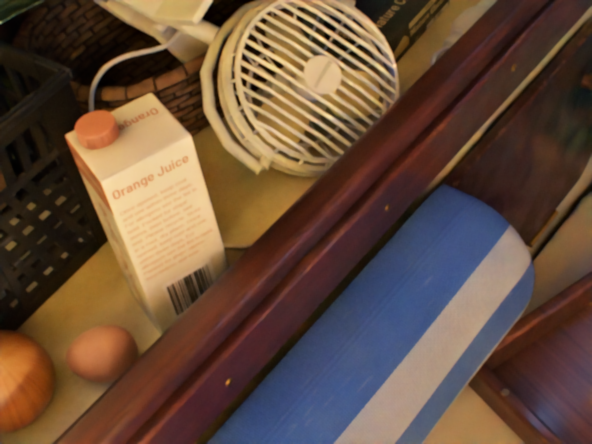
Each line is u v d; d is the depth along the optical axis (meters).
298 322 0.705
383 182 0.732
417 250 0.756
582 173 1.124
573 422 0.957
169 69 0.922
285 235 0.678
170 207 0.631
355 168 0.715
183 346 0.624
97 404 0.602
